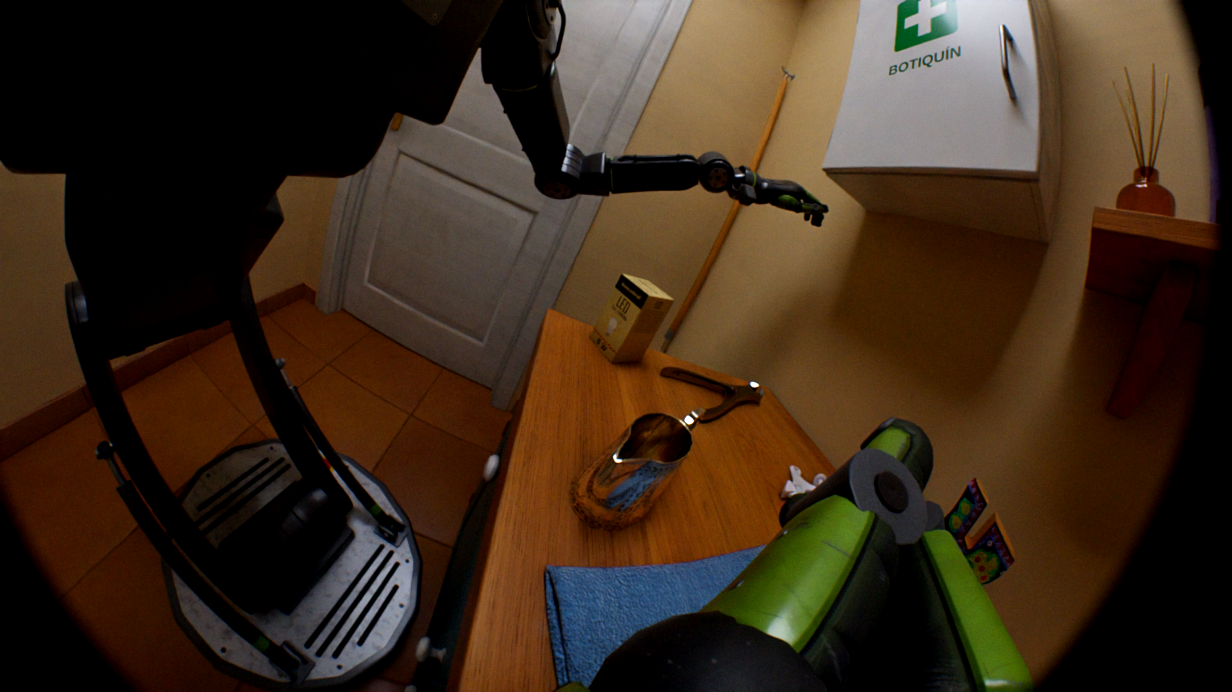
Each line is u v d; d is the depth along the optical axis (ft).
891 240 1.185
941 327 0.732
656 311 1.284
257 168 0.389
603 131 3.385
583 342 1.346
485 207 3.537
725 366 2.245
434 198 3.511
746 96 3.046
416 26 0.442
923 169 0.723
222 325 1.897
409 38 0.444
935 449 0.509
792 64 2.840
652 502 0.525
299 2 0.219
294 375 2.302
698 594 0.325
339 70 0.345
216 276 0.576
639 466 0.482
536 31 0.902
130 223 0.168
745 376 1.963
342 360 2.972
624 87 3.295
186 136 0.200
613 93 3.307
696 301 3.219
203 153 0.249
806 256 1.873
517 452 0.627
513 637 0.206
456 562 1.086
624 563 0.408
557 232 3.586
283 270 2.916
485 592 0.274
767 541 0.500
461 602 0.592
